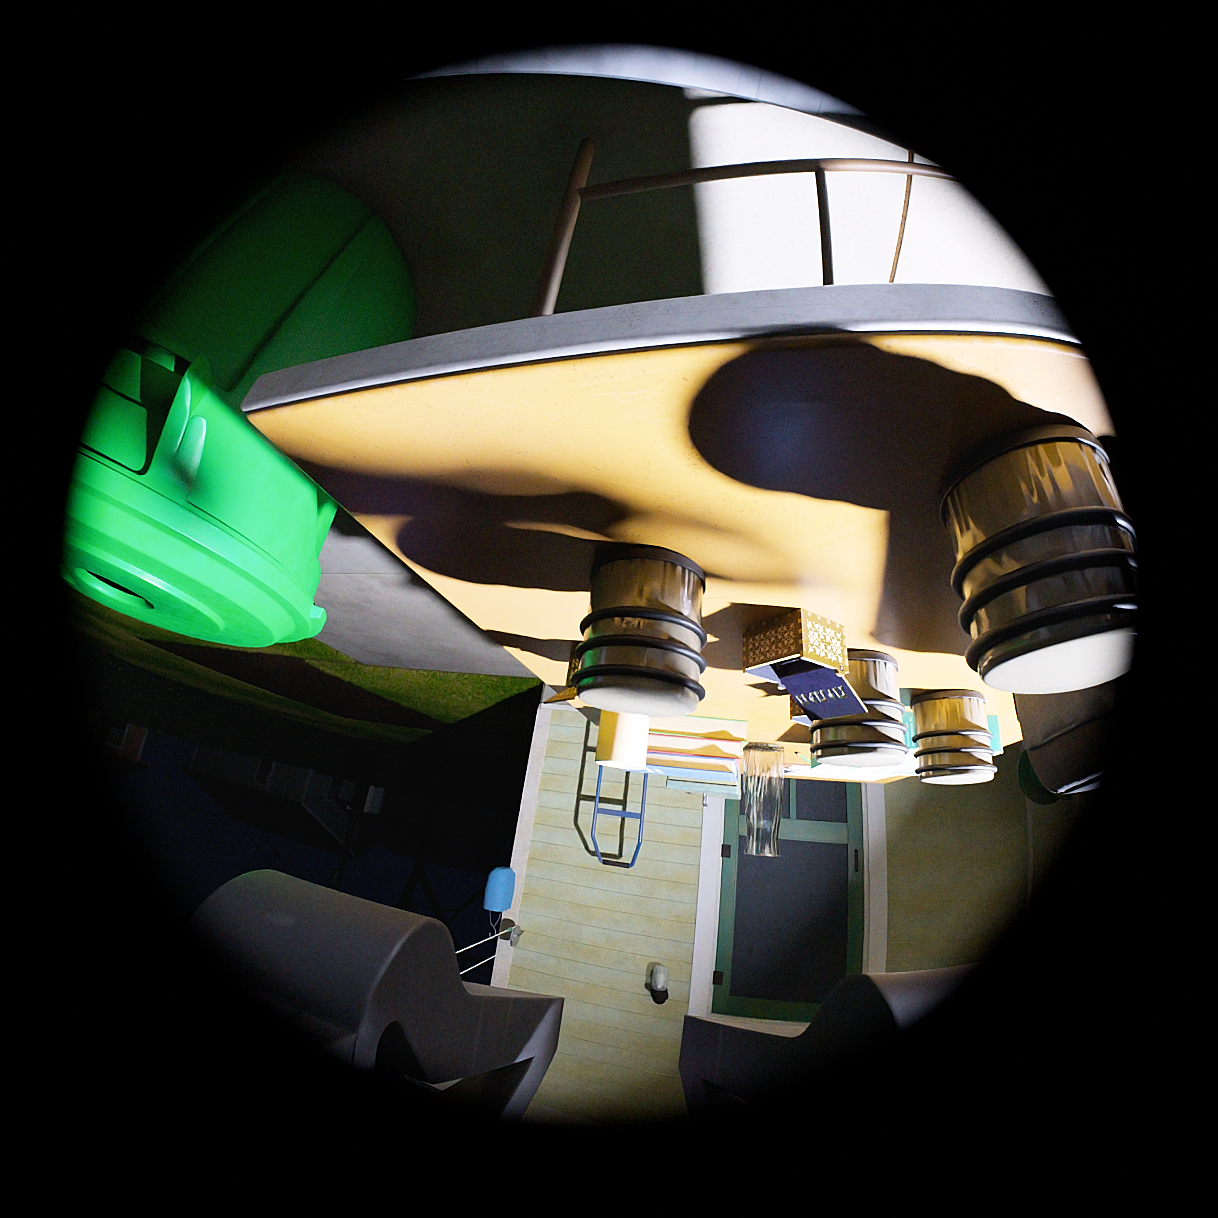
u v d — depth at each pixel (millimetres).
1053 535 154
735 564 311
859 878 2647
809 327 162
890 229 690
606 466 240
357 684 5074
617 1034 2530
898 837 2683
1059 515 151
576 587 375
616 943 2784
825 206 492
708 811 3017
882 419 187
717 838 2931
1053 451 163
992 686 187
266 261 593
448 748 10166
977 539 184
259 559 540
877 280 776
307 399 225
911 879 2559
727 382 184
